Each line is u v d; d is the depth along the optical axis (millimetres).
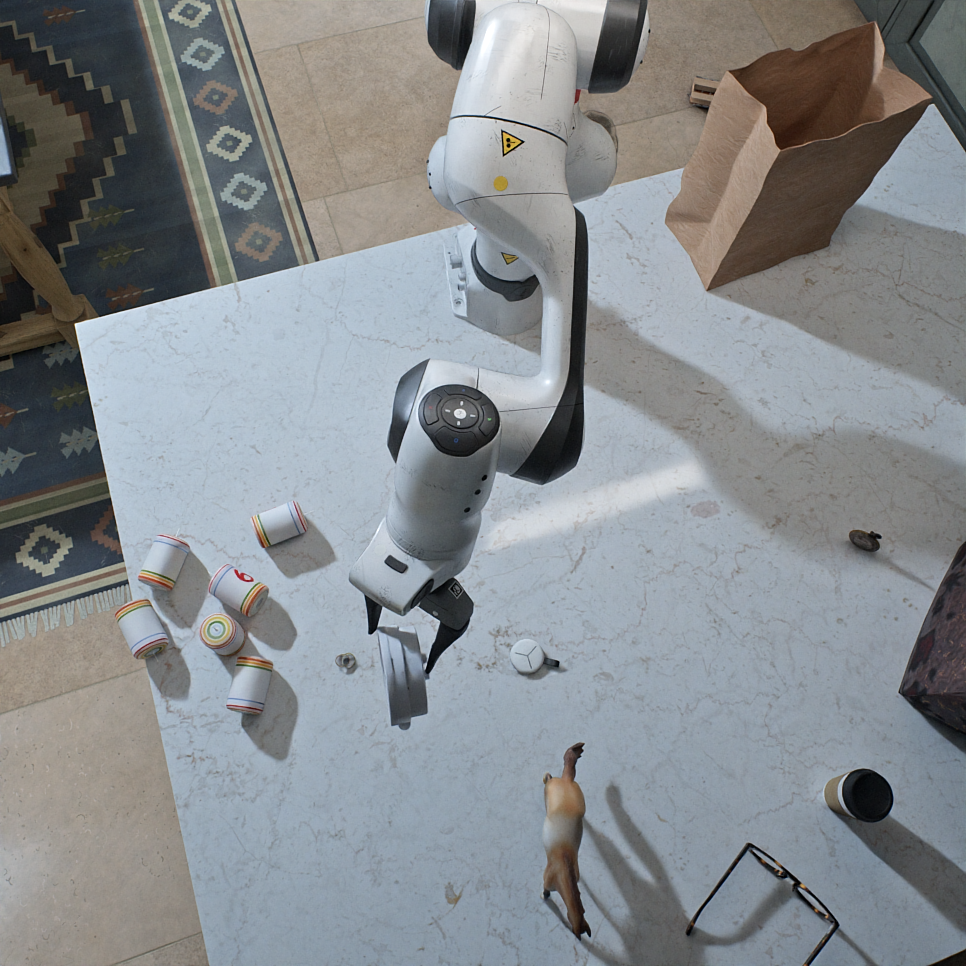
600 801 1220
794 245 1513
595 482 1389
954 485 1417
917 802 1240
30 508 2241
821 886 1195
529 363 1459
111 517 2243
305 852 1179
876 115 1334
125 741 2058
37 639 2131
